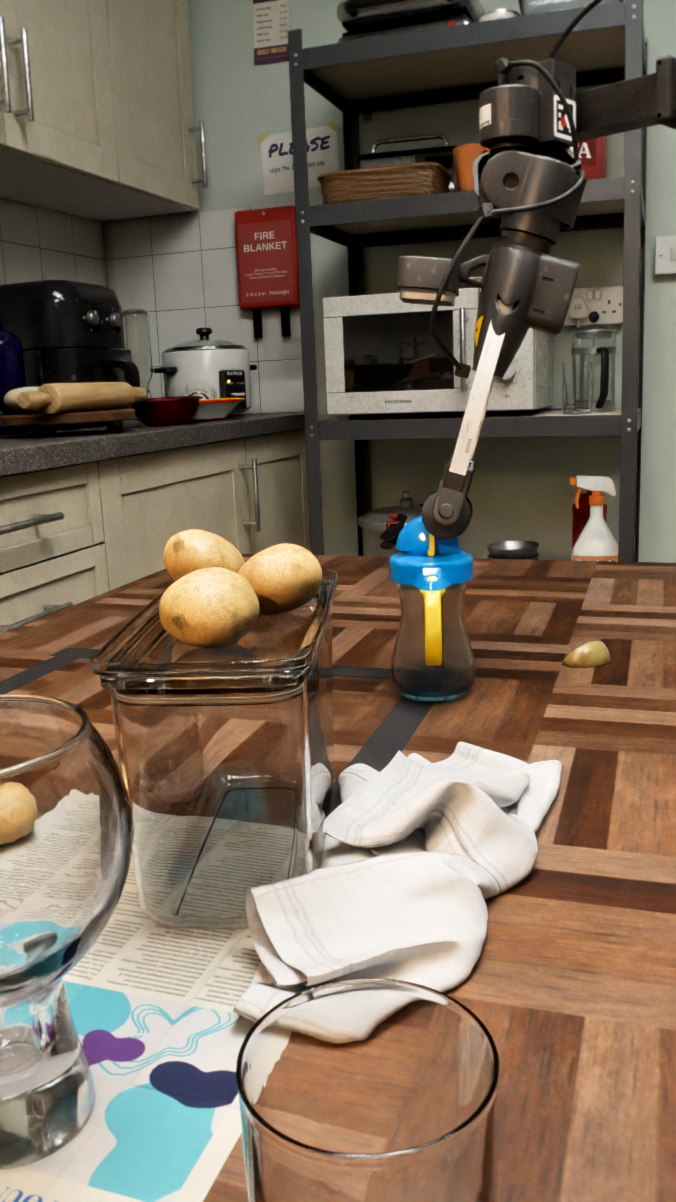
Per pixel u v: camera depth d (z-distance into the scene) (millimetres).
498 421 1998
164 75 2292
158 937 465
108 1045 387
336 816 529
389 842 498
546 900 486
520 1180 313
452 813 516
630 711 755
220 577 492
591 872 512
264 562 541
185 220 2527
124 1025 400
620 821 569
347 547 2594
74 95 1950
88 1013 408
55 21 1875
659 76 681
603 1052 373
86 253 2541
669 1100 345
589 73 2126
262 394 2567
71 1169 323
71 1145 334
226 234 2499
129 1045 387
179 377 2302
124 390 1803
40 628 1099
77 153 1961
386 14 1978
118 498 1669
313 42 2324
